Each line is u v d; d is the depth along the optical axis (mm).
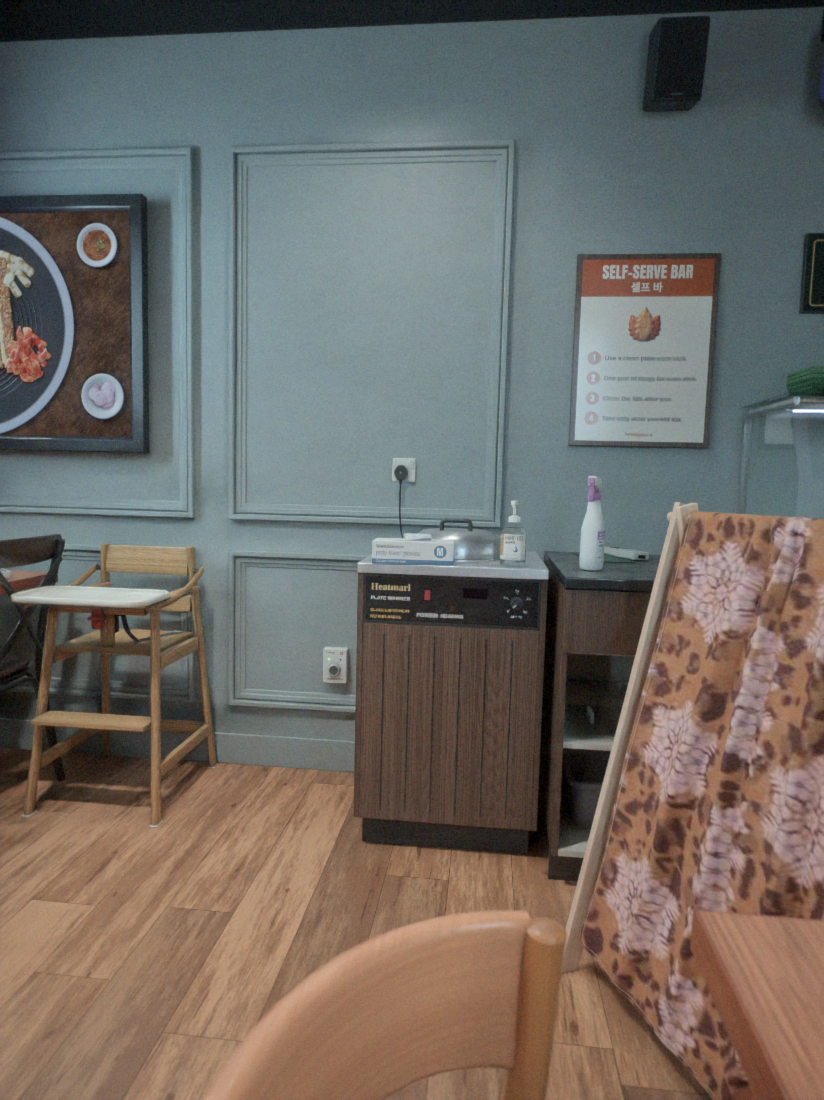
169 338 2687
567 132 2467
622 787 1583
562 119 2465
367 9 2501
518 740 2093
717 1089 1235
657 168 2446
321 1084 461
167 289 2671
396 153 2522
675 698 1516
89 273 2626
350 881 2002
